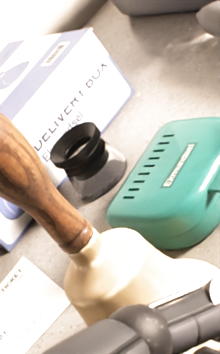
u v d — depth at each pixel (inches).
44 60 20.36
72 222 11.68
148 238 14.97
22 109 18.84
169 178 14.99
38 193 11.12
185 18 22.72
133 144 19.22
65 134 18.80
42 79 19.43
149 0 23.51
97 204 18.23
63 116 19.78
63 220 11.58
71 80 19.69
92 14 28.23
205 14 19.52
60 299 16.32
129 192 15.55
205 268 13.59
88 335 6.61
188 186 14.39
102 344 6.48
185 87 19.65
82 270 12.22
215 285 7.49
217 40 20.40
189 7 22.35
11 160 10.59
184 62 20.70
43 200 11.26
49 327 15.89
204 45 20.67
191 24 22.15
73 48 19.63
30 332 16.14
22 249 18.95
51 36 21.43
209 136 15.17
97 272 12.08
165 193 14.70
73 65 19.67
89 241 11.99
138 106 20.54
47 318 16.13
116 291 11.90
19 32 26.53
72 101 19.91
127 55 23.46
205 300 7.42
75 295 12.29
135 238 12.43
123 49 23.99
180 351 7.18
